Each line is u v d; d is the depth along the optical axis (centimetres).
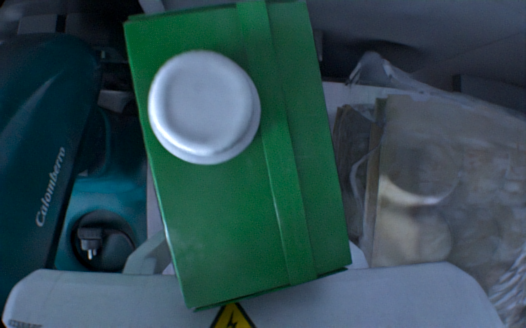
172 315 9.0
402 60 47.7
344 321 9.2
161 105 6.3
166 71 6.3
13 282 14.6
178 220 7.7
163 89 6.3
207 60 6.4
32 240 17.1
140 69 7.3
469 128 19.3
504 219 18.5
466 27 32.5
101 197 46.2
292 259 8.3
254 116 7.8
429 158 15.7
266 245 8.2
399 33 36.8
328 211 8.5
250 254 8.1
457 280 10.4
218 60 6.5
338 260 8.7
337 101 28.7
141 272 11.1
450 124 18.9
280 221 8.2
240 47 7.8
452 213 18.0
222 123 6.6
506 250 18.1
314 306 9.6
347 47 43.4
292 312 9.4
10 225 15.1
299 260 8.4
